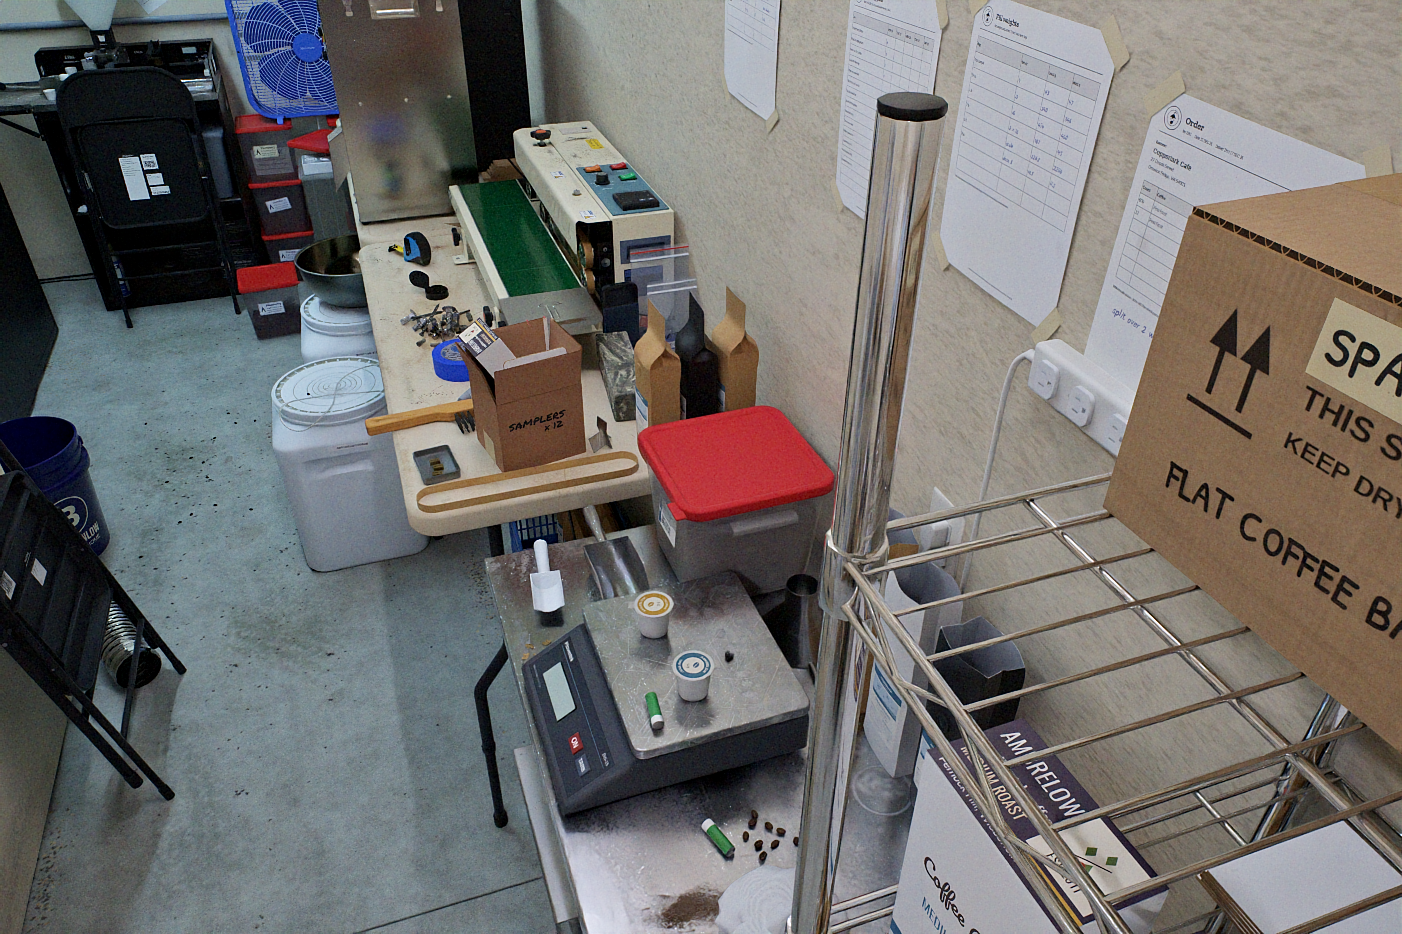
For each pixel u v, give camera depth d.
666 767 1.201
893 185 0.360
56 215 4.398
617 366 1.906
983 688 1.020
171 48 4.142
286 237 4.398
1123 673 0.983
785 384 1.678
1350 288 0.349
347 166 2.573
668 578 1.568
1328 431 0.368
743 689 1.244
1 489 2.039
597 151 2.345
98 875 2.089
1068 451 1.001
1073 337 0.962
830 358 1.491
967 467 1.185
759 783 1.249
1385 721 0.371
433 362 1.986
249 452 3.395
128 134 3.915
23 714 2.171
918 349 1.242
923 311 1.215
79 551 2.272
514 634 1.463
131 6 4.083
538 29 3.037
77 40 4.084
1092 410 0.908
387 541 2.891
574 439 1.744
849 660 0.493
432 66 2.494
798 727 1.246
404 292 2.315
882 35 1.185
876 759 1.281
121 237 4.514
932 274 1.180
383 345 2.099
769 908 1.058
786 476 1.452
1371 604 0.366
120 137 3.911
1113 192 0.877
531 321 1.738
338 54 2.410
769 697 1.234
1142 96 0.826
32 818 2.117
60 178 3.949
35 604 2.044
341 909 2.029
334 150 2.542
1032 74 0.946
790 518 1.471
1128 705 0.985
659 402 1.651
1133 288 0.871
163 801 2.240
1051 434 1.022
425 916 2.017
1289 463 0.387
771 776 1.258
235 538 3.012
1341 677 0.384
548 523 2.951
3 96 3.933
